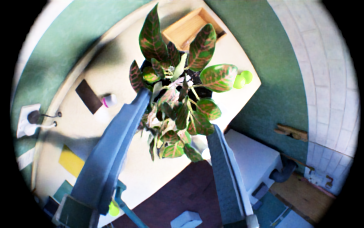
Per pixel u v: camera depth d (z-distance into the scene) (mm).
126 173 428
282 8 188
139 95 85
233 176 72
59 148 316
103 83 352
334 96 193
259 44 392
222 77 95
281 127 626
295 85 366
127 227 1475
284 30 247
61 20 102
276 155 826
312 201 433
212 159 98
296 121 483
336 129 224
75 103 326
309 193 523
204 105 134
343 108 163
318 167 424
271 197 2167
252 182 816
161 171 471
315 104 307
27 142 161
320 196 390
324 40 134
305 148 506
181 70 102
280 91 475
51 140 297
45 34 86
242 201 55
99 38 277
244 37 427
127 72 372
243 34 417
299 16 160
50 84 202
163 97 125
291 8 162
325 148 325
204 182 1699
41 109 207
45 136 282
